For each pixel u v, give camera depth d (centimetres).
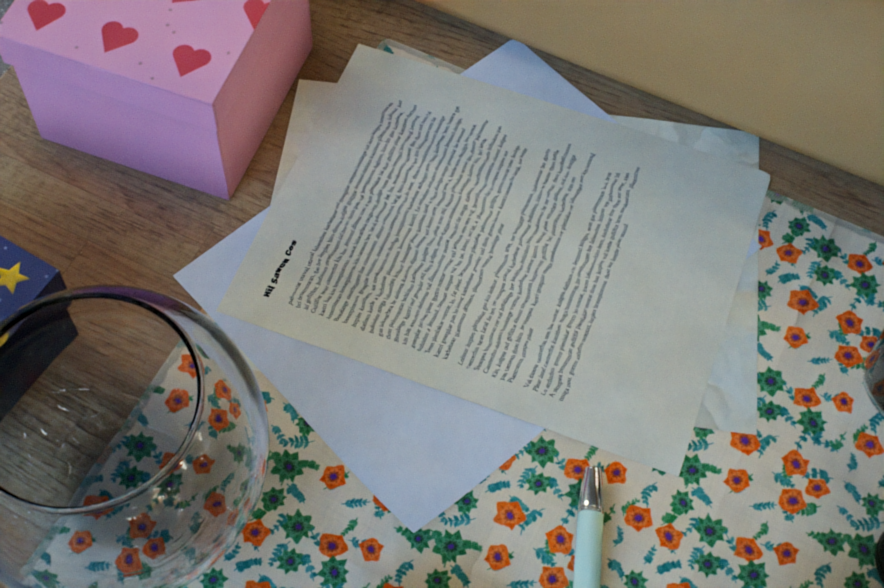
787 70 78.5
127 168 82.8
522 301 78.2
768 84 79.7
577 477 72.9
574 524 71.5
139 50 74.4
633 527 71.5
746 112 82.2
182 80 73.4
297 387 75.2
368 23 88.9
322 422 74.2
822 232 81.1
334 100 85.4
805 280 79.4
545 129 84.4
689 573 70.3
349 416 74.4
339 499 72.0
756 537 71.3
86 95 77.4
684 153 83.7
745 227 81.0
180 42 74.7
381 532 71.1
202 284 78.6
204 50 74.5
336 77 86.6
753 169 83.3
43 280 71.0
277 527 71.1
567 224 80.9
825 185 82.9
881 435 74.5
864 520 71.9
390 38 88.2
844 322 78.0
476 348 76.5
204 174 80.1
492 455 73.3
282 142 83.9
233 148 79.3
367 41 88.1
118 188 82.0
